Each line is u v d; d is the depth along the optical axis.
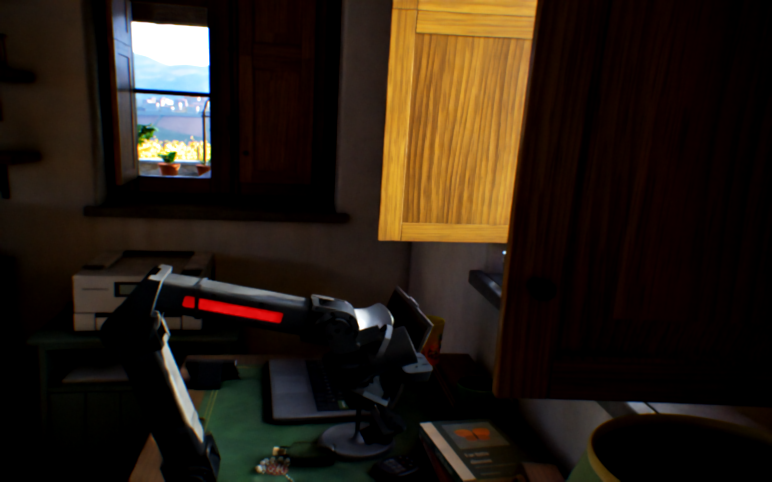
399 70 1.410
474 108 1.452
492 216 1.520
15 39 2.354
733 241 0.630
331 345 0.886
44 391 2.219
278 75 2.619
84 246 2.557
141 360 0.868
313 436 1.252
